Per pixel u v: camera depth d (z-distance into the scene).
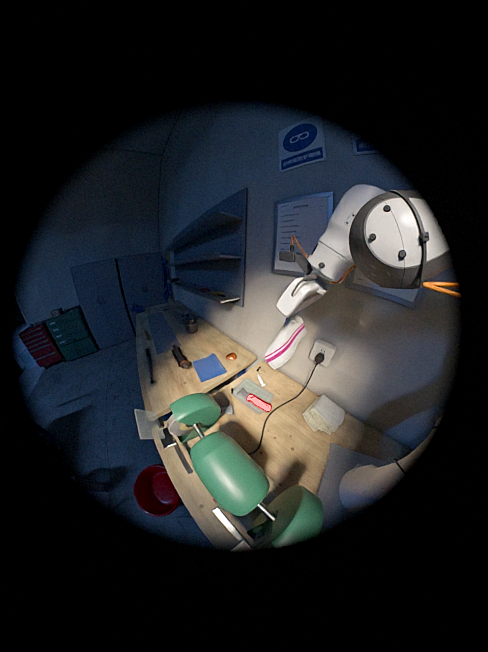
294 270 0.444
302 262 0.235
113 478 0.348
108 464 0.427
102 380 1.225
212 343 0.906
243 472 0.151
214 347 0.864
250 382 0.599
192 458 0.184
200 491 0.184
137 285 2.030
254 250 0.566
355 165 0.122
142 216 1.760
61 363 1.184
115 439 0.654
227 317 0.931
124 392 1.173
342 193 0.204
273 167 0.303
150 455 0.648
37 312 0.789
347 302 0.333
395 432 0.194
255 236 0.531
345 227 0.121
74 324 1.281
